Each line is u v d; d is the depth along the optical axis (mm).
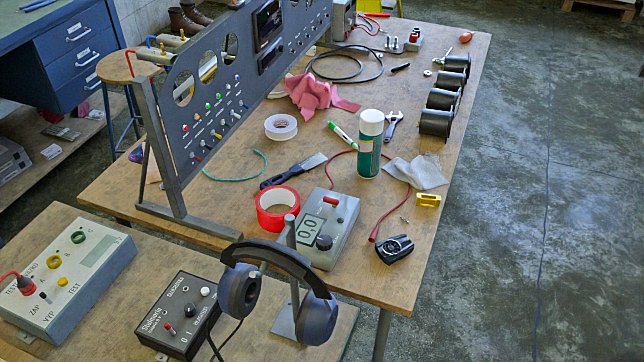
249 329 881
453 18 3915
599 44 3606
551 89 3094
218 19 1055
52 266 899
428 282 1959
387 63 1713
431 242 1090
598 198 2329
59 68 2095
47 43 1999
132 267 984
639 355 1705
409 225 1129
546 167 2503
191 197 1197
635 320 1815
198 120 1059
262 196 1127
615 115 2878
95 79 2318
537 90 3082
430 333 1785
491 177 2443
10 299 851
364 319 1830
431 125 1342
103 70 2073
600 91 3086
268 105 1507
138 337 835
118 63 2119
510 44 3573
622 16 3943
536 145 2645
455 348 1738
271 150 1338
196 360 833
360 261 1050
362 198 1197
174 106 961
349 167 1285
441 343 1754
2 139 2204
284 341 863
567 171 2481
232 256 663
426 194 1171
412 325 1811
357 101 1526
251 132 1400
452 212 2257
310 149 1342
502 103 2961
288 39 1403
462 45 1826
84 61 2221
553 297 1901
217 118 1136
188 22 3622
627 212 2257
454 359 1706
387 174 1264
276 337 869
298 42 1470
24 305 842
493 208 2277
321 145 1356
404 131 1407
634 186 2396
